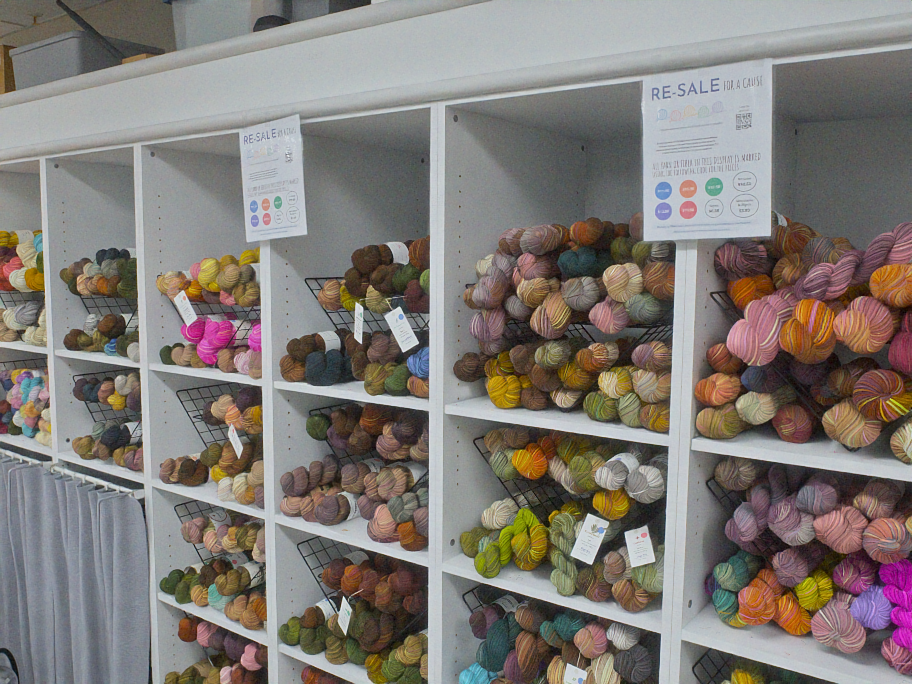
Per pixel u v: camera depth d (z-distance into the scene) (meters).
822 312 1.282
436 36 1.695
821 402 1.416
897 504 1.396
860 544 1.320
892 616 1.292
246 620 2.225
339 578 2.046
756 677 1.447
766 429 1.536
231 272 2.146
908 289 1.212
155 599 2.492
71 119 2.546
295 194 1.949
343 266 2.269
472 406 1.754
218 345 2.216
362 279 1.965
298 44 1.933
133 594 2.500
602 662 1.592
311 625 2.114
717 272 1.488
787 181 1.840
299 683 2.243
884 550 1.277
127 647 2.500
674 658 1.499
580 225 1.561
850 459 1.308
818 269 1.316
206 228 2.546
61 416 2.773
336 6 2.043
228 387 2.657
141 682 2.524
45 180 2.676
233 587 2.292
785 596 1.467
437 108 1.714
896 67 1.316
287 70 1.962
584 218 2.226
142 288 2.396
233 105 2.087
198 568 2.528
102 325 2.539
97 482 2.582
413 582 1.927
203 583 2.371
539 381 1.633
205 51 2.105
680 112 1.384
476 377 1.792
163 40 3.306
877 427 1.282
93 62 2.633
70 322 2.776
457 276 1.779
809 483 1.383
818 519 1.352
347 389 1.965
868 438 1.281
